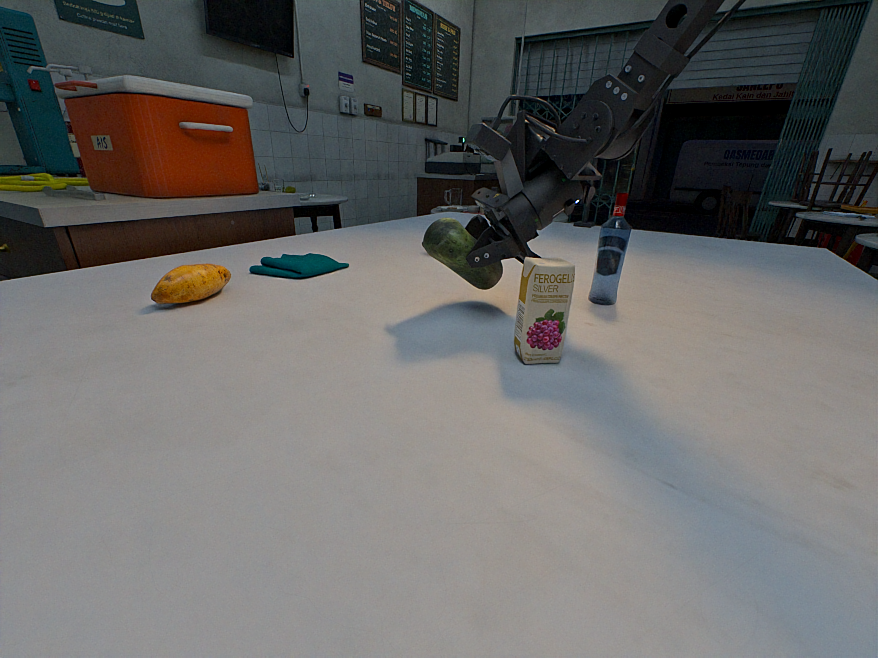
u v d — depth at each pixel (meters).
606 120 0.405
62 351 0.395
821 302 0.627
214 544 0.204
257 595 0.181
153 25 2.500
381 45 4.173
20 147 1.601
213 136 0.924
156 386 0.341
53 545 0.200
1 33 1.299
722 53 4.546
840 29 4.038
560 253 0.922
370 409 0.319
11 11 1.307
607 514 0.229
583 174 0.460
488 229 0.475
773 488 0.252
